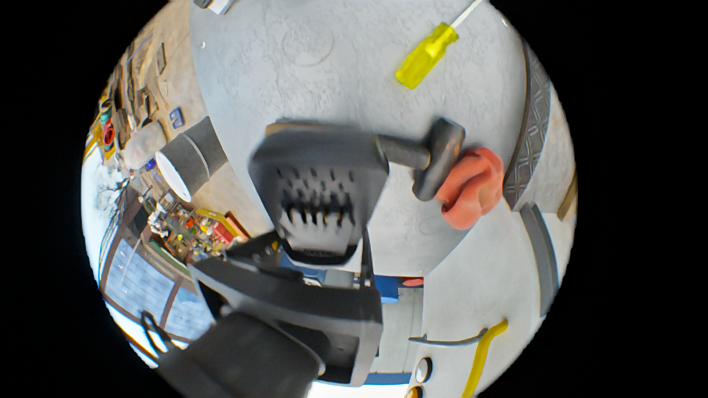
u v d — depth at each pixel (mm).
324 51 134
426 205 257
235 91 189
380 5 72
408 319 1975
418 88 137
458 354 110
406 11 68
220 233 2604
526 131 75
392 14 78
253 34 118
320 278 433
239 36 118
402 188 247
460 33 57
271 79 171
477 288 176
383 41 109
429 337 271
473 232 251
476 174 143
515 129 94
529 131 67
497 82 73
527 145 80
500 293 102
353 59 135
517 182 117
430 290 410
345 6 82
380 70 137
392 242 366
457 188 179
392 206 282
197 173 777
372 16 87
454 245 317
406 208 275
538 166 62
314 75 160
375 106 171
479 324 113
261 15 94
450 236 297
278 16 98
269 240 128
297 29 114
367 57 129
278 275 69
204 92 192
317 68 152
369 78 148
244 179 342
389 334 1852
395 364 1339
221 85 182
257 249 110
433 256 374
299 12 94
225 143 275
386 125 185
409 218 292
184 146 665
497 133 120
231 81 176
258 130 238
